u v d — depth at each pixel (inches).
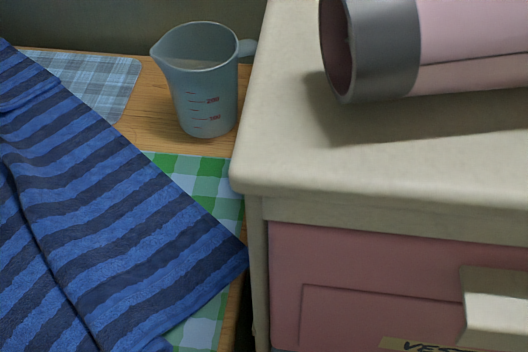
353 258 11.33
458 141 9.84
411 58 8.69
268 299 14.73
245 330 25.77
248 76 25.95
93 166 22.26
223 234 19.97
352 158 9.65
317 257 11.51
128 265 19.06
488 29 8.58
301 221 10.55
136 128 23.88
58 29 27.72
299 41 11.85
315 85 10.92
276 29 12.15
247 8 25.14
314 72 11.18
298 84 10.96
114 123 24.06
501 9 8.50
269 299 15.04
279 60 11.46
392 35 8.50
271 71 11.24
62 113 24.25
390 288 12.08
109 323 17.23
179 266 19.16
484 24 8.54
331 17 10.26
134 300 17.86
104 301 17.67
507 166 9.44
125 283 18.31
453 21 8.51
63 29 27.67
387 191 9.29
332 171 9.47
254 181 9.57
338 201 9.64
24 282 18.93
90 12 26.61
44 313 18.15
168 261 19.30
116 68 26.42
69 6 26.51
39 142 23.20
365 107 10.47
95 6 26.29
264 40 11.95
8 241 20.03
